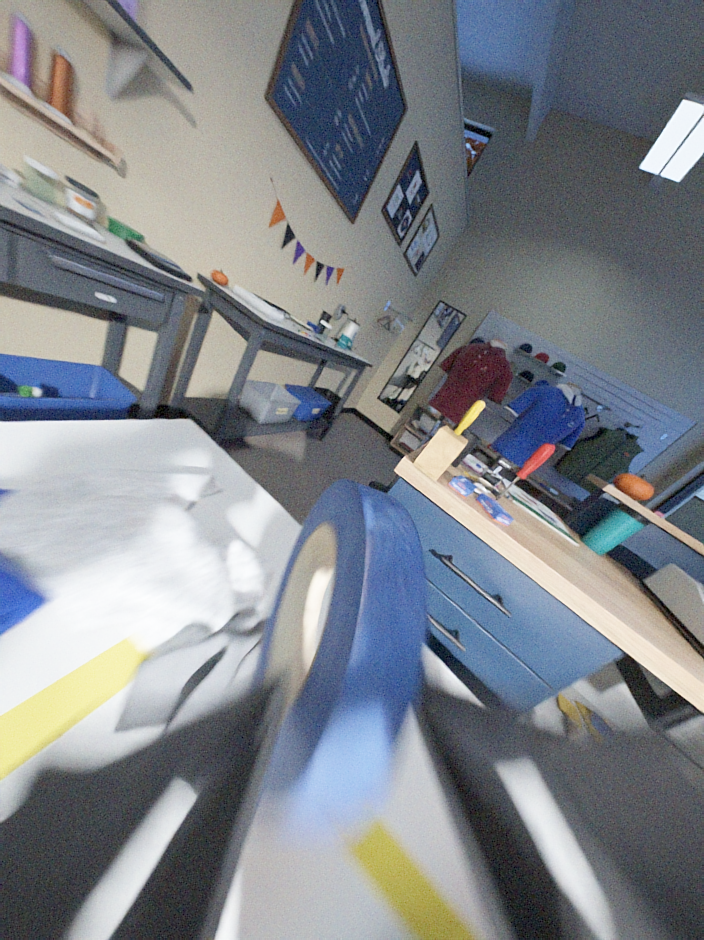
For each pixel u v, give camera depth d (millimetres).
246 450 2073
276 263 1791
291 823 242
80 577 272
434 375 3946
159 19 908
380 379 4279
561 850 336
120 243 988
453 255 3608
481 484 802
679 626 670
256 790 74
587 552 839
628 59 2343
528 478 3371
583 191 3009
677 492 2952
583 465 3163
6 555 286
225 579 330
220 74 1087
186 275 1052
